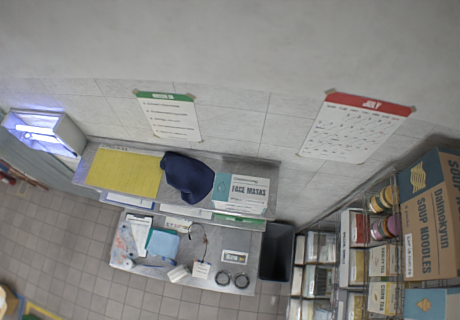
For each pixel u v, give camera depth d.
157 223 1.661
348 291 1.134
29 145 1.095
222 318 2.070
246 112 0.782
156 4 0.466
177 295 2.172
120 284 2.194
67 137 0.984
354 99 0.635
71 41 0.575
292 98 0.686
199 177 1.041
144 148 1.118
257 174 1.063
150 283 2.220
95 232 2.453
